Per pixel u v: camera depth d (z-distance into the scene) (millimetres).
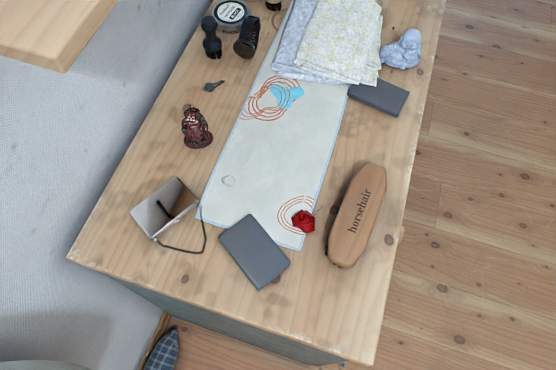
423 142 1572
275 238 614
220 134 697
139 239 610
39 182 526
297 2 801
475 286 1327
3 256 502
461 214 1440
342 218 585
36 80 470
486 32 1843
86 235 611
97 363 866
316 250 608
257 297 576
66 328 699
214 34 728
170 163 670
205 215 629
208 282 584
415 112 726
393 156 684
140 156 674
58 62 266
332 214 635
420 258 1365
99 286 772
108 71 600
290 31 777
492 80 1718
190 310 826
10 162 468
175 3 736
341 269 596
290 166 670
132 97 687
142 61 685
